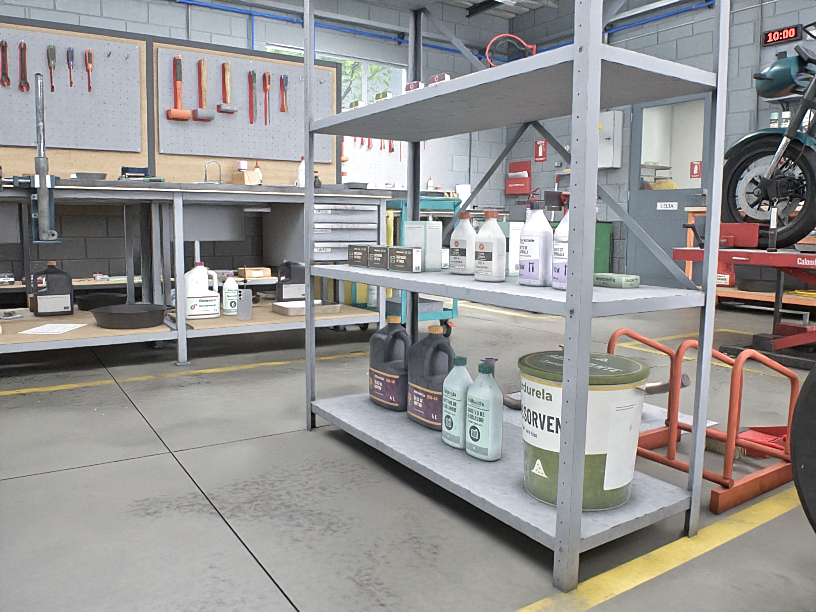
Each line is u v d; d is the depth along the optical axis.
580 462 1.211
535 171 8.011
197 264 3.484
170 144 3.605
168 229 3.738
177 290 3.157
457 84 1.429
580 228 1.151
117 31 3.408
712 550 1.392
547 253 1.465
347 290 4.506
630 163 6.818
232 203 3.790
